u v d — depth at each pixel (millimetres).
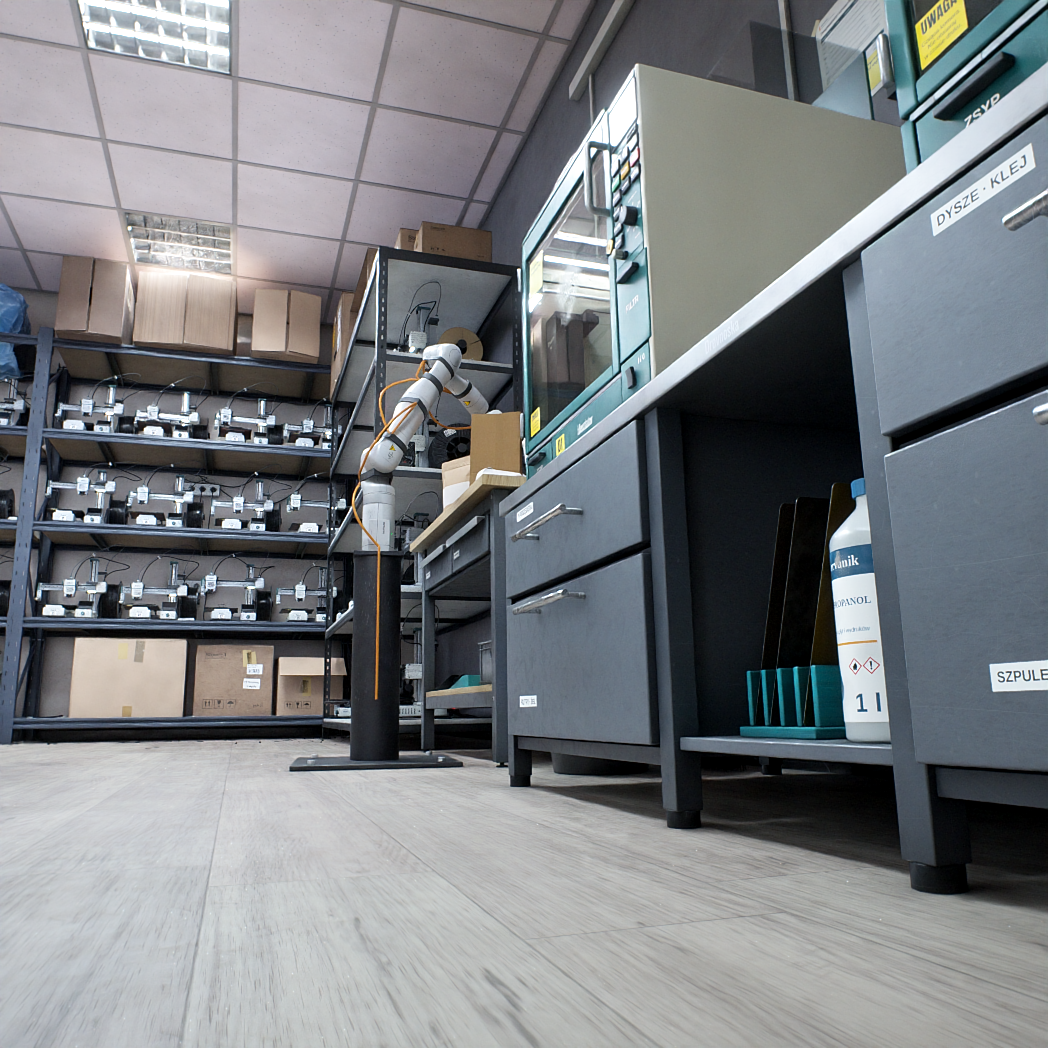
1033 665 541
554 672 1372
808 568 936
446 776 1867
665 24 2690
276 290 5130
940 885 625
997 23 639
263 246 4986
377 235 4895
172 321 4942
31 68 3558
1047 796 548
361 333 4210
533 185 3936
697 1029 372
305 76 3649
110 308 4824
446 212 4681
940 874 627
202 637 5234
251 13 3307
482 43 3484
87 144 4051
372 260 4137
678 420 1105
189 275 5002
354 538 4562
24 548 4540
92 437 4758
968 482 599
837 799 1273
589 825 1042
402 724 3095
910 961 463
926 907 586
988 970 443
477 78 3681
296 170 4284
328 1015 397
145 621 4651
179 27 3416
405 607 3677
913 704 638
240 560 5055
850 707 773
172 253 5055
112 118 3878
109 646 4613
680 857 807
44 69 3566
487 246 3607
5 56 3487
